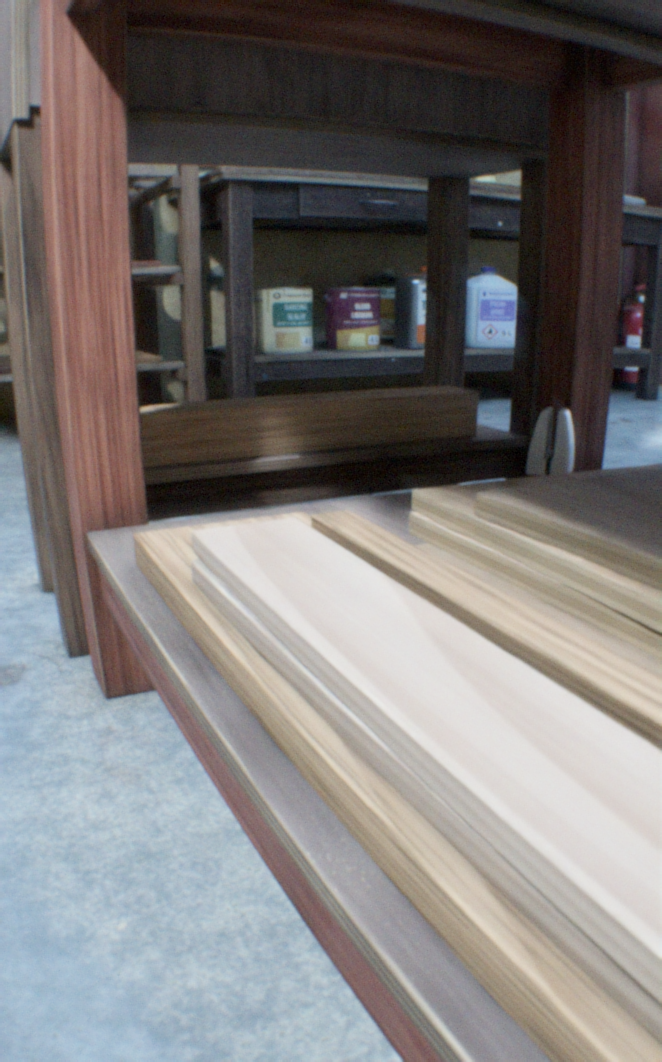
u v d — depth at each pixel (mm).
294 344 2235
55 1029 386
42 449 755
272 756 361
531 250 929
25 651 861
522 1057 200
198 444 846
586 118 753
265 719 378
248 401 891
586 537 464
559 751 259
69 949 449
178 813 592
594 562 462
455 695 298
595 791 236
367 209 2119
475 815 241
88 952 447
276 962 446
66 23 527
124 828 571
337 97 740
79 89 553
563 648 358
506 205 2316
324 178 2019
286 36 626
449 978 232
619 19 564
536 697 296
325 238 2652
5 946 446
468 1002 222
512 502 528
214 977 432
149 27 577
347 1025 398
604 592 444
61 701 756
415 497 624
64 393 648
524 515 511
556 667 348
